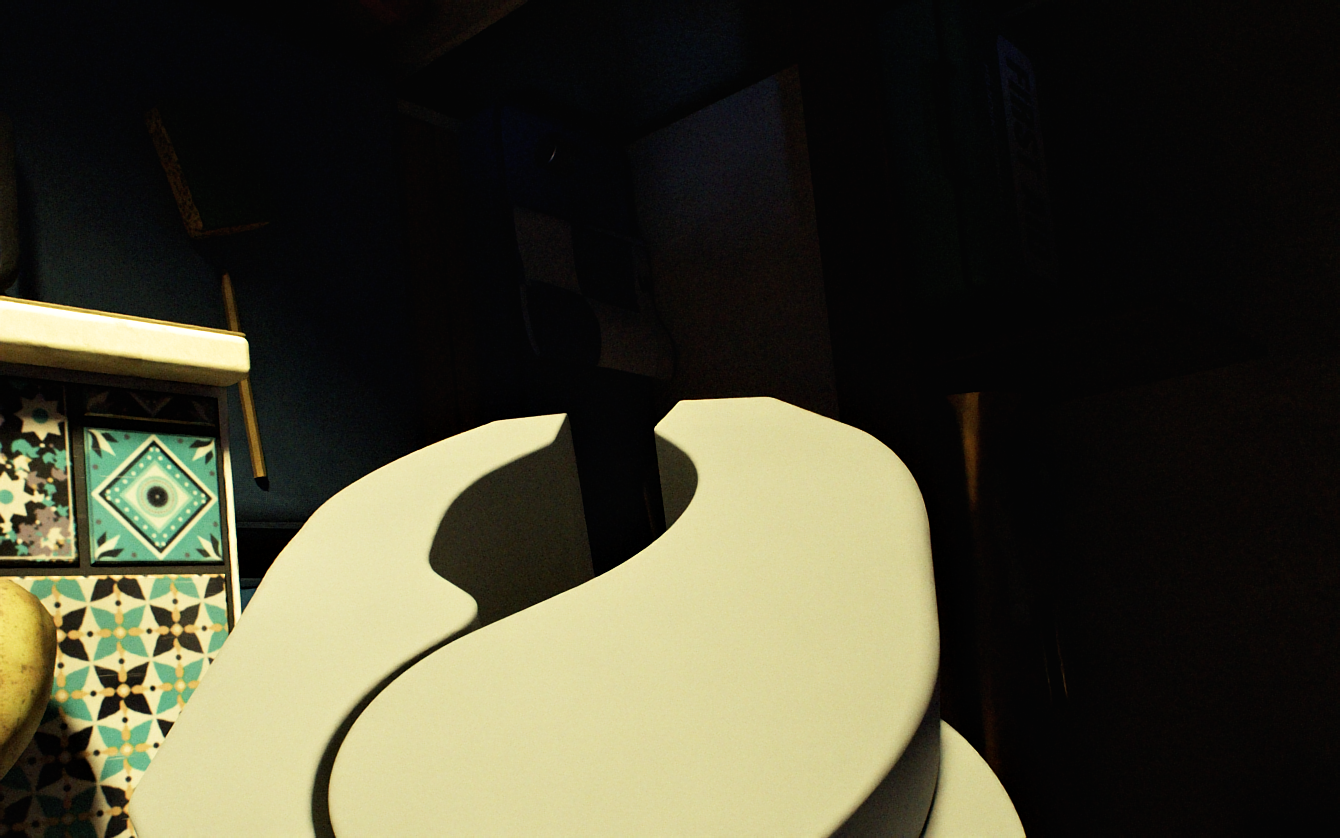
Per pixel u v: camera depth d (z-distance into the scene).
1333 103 1.048
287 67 0.895
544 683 0.098
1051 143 1.019
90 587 0.384
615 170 1.174
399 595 0.115
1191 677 1.077
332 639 0.108
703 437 0.151
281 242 0.867
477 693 0.098
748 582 0.110
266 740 0.095
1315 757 1.017
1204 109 1.115
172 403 0.415
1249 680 1.051
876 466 0.131
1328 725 1.014
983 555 0.920
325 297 0.891
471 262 1.082
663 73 1.355
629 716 0.093
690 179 1.157
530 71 1.381
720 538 0.118
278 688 0.102
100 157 0.773
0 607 0.327
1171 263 1.120
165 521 0.407
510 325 1.053
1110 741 1.106
